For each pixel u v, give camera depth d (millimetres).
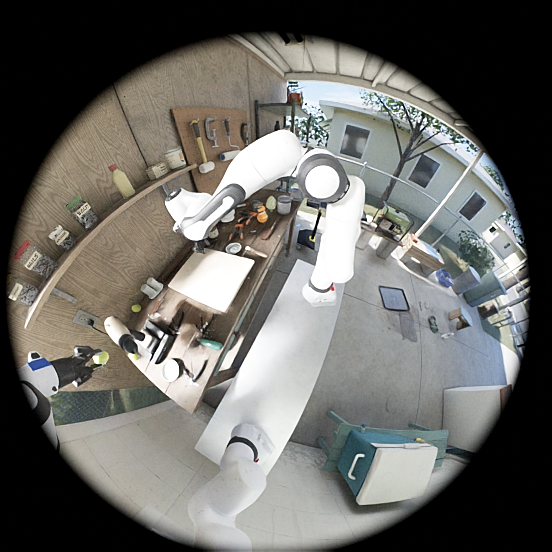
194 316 587
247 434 394
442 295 1583
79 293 295
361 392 1059
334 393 1084
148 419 477
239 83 394
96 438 172
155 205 519
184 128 385
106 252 376
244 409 503
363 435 514
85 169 161
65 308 241
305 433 910
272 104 615
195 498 116
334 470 473
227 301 554
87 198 220
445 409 705
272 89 634
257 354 630
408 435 498
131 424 366
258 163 226
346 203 271
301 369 592
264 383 564
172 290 656
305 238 1905
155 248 628
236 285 591
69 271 240
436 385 920
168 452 353
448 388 848
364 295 1608
